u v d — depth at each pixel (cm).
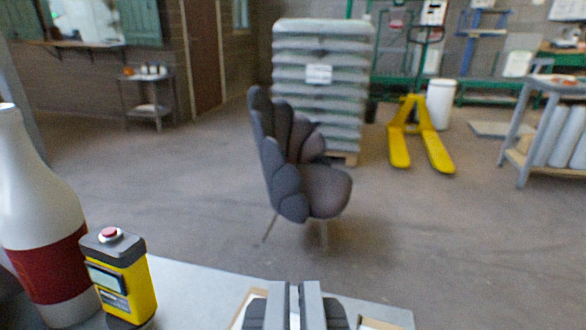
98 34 641.5
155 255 178.3
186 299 44.8
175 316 42.2
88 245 34.6
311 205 164.6
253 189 250.5
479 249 187.5
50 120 411.7
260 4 596.3
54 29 370.4
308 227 205.3
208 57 440.5
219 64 475.4
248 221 210.4
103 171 275.9
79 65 403.0
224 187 252.8
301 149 205.1
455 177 275.5
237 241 191.0
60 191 35.5
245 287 47.1
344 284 160.8
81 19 602.1
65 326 40.1
